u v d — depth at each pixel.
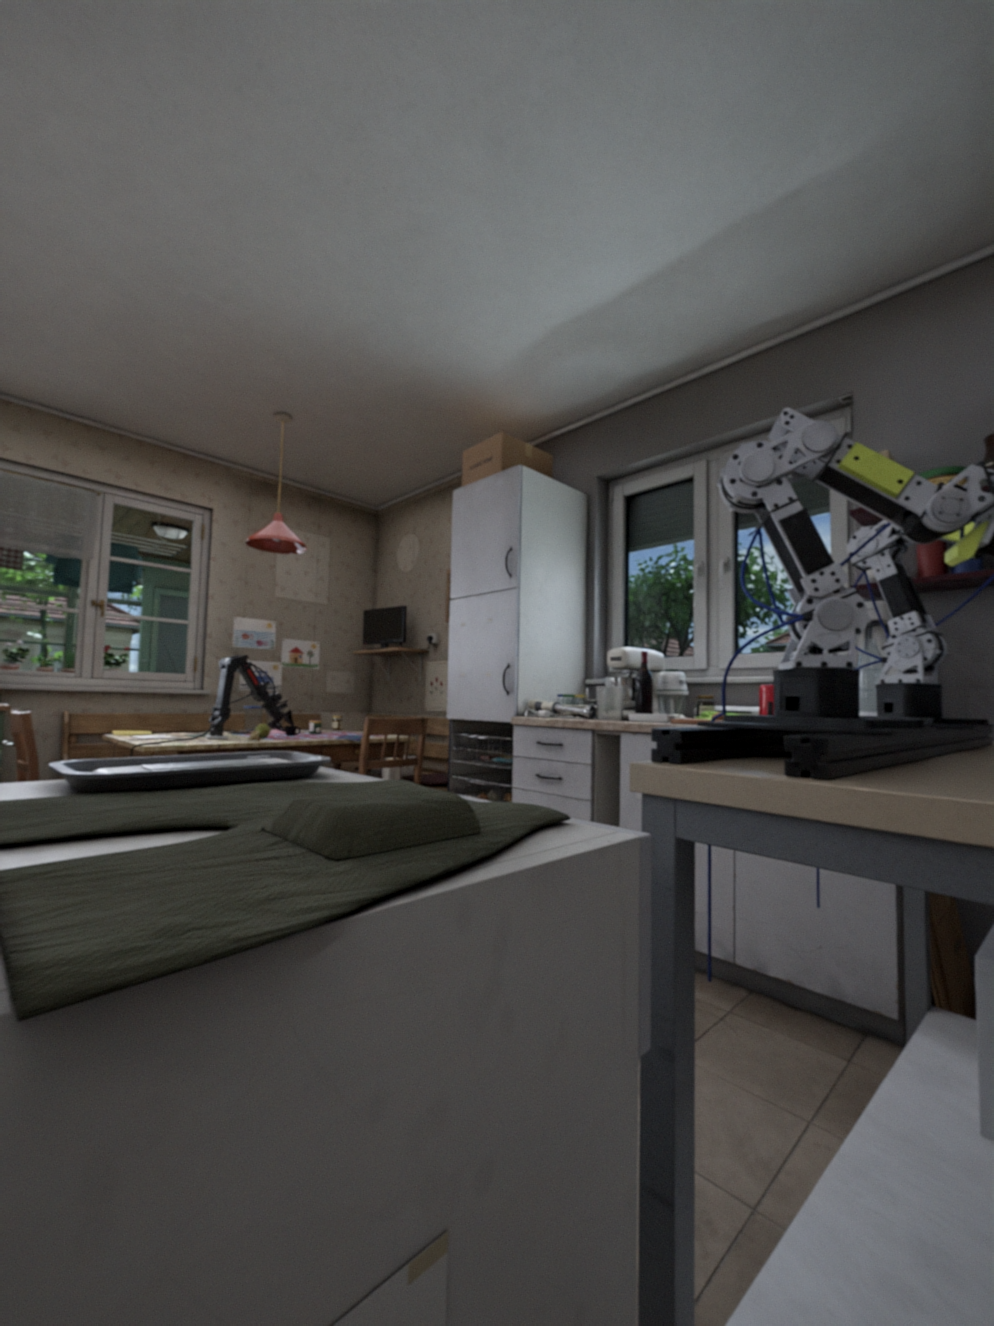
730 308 2.303
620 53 1.411
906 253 2.007
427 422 3.301
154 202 1.868
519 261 2.083
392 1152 0.256
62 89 1.524
